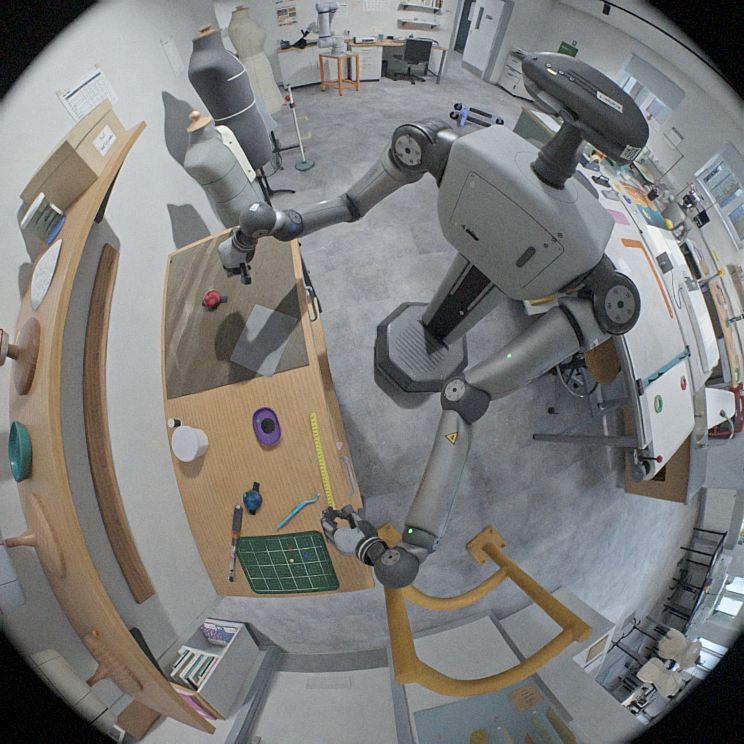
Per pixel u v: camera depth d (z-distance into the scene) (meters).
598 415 1.345
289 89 1.169
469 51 2.424
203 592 0.523
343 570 0.614
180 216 0.899
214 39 0.321
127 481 0.447
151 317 0.701
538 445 1.568
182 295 0.760
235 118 0.730
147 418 0.605
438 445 0.457
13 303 0.155
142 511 0.458
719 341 1.051
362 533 0.440
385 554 0.366
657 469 0.644
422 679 0.399
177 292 0.762
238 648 0.943
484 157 0.297
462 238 0.487
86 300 0.397
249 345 0.729
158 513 0.517
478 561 1.374
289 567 0.607
